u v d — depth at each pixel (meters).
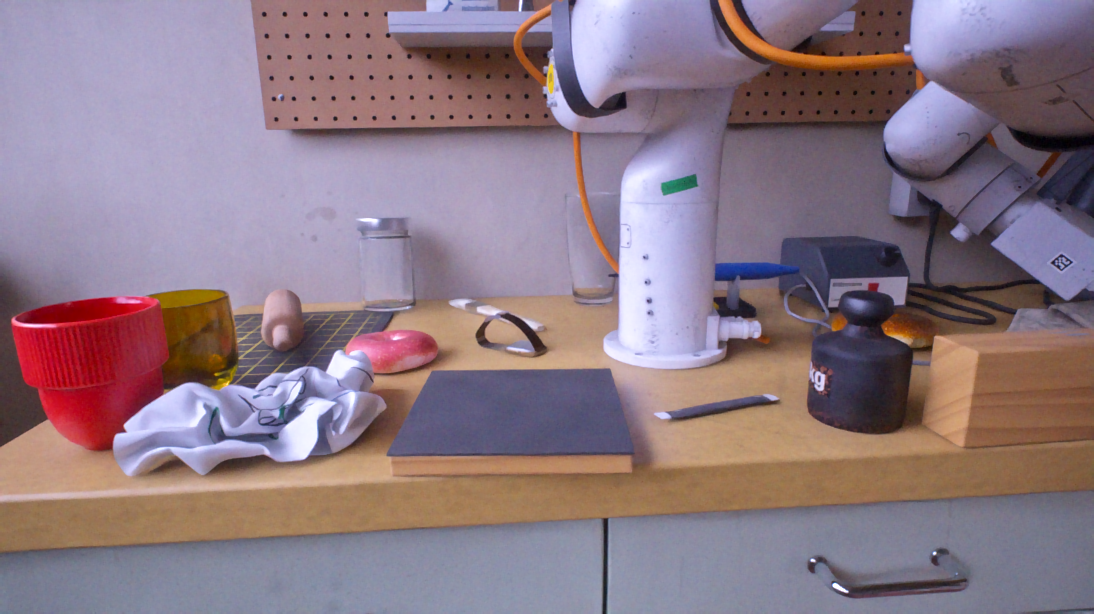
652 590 0.451
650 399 0.512
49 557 0.410
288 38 0.781
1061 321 0.666
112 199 0.834
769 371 0.573
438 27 0.700
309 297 0.885
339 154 0.841
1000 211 0.613
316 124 0.808
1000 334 0.437
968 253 0.943
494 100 0.817
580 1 0.463
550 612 0.449
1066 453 0.426
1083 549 0.471
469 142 0.850
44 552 0.409
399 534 0.425
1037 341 0.420
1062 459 0.427
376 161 0.847
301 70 0.791
